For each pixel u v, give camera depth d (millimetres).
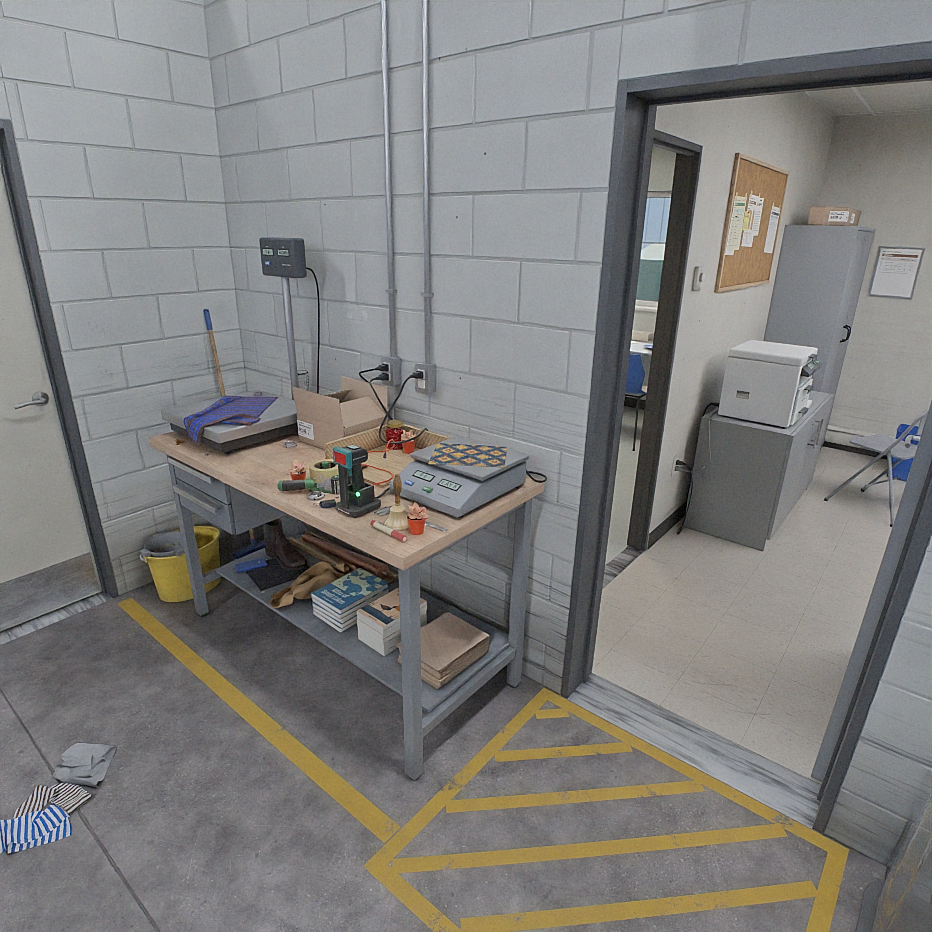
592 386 1885
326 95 2255
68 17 2209
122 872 1665
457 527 1750
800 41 1301
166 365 2849
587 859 1732
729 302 3535
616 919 1573
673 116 2379
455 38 1842
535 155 1787
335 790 1939
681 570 3250
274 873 1678
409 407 2449
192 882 1646
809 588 3093
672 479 3516
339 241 2437
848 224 4081
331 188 2381
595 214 1720
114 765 2007
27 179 2246
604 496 2116
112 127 2421
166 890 1623
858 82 1349
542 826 1830
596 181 1691
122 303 2626
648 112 1662
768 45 1341
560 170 1750
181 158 2662
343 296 2515
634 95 1599
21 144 2203
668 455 3351
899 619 1504
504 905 1607
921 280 4449
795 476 3576
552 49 1661
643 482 3323
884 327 4686
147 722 2190
